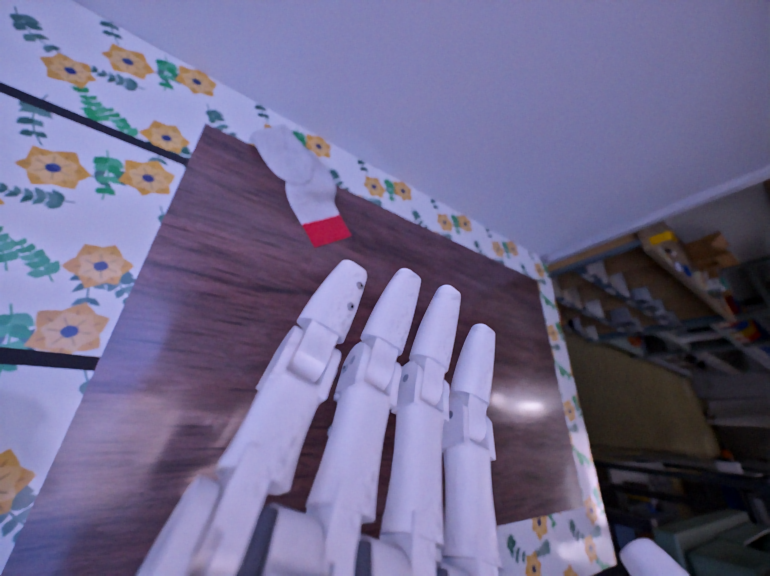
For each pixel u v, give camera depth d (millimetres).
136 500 251
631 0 340
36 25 331
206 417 296
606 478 2080
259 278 374
